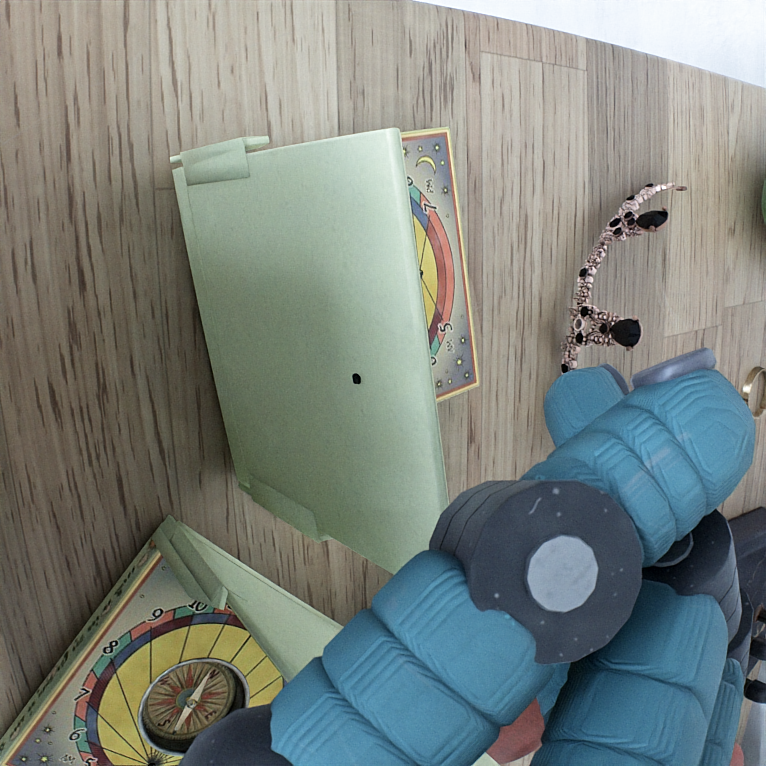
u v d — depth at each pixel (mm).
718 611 71
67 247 175
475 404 264
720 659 70
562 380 114
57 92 166
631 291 308
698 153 324
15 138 162
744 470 69
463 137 241
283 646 148
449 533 70
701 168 327
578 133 274
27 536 179
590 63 272
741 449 67
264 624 155
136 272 186
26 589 181
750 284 372
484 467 272
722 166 339
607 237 281
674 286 327
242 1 189
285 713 59
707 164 330
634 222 271
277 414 170
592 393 108
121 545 195
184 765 59
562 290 281
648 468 66
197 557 173
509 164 255
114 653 189
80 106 170
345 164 121
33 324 173
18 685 182
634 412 69
